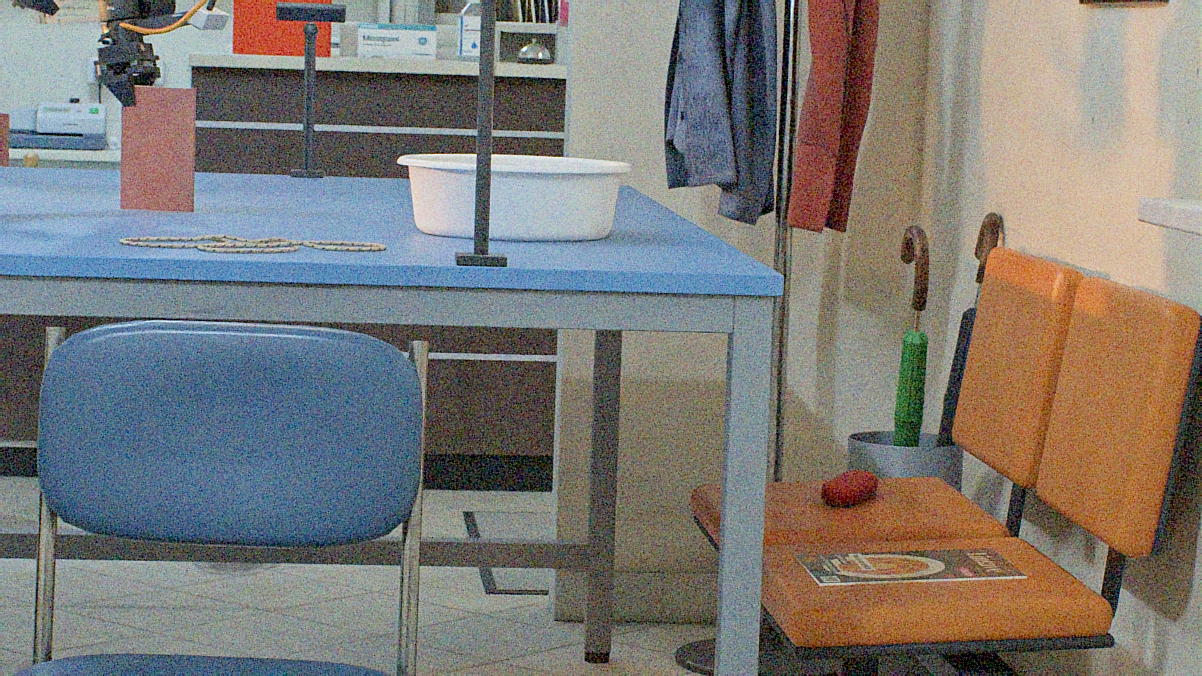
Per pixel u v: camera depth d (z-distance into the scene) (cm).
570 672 517.9
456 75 702.2
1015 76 486.9
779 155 520.7
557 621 562.4
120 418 314.9
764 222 559.0
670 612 564.8
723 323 335.5
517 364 711.7
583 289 332.6
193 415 315.1
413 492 314.9
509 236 373.3
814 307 561.8
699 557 565.1
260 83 697.8
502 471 719.3
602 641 525.8
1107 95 429.7
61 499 314.7
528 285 332.0
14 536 514.3
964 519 430.7
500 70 692.2
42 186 457.2
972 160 517.4
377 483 314.0
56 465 314.7
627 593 563.5
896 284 562.9
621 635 551.4
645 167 555.5
